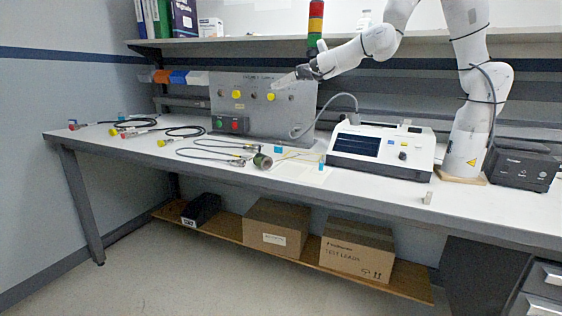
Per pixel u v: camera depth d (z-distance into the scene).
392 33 0.580
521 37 0.819
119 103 1.567
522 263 0.593
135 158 0.946
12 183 1.154
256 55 1.389
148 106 1.768
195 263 1.525
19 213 1.195
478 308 0.753
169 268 1.481
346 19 1.158
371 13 1.111
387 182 0.720
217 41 1.157
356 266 1.246
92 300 1.265
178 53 1.592
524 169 0.672
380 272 1.209
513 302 0.604
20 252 1.223
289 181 0.709
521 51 0.960
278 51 1.333
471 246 0.868
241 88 1.094
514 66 0.982
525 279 0.577
